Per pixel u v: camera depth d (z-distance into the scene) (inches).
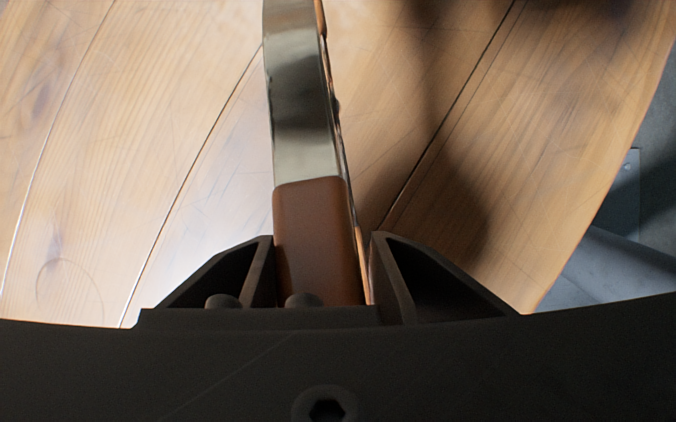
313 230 4.12
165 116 11.08
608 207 42.78
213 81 10.89
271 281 3.75
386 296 3.19
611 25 10.02
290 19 5.16
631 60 10.12
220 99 10.95
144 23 10.75
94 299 11.96
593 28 10.08
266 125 10.99
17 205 11.74
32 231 11.81
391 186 11.03
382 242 3.76
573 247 10.95
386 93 10.72
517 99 10.53
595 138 10.52
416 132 10.81
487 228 11.02
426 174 10.93
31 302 12.18
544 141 10.63
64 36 10.91
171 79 10.94
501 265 11.13
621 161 10.55
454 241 11.12
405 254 3.80
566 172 10.70
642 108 10.29
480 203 10.95
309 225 4.15
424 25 10.41
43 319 12.23
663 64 10.05
